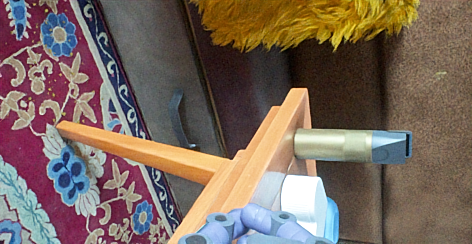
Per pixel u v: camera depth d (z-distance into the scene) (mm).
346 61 897
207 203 447
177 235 410
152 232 1118
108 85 940
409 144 536
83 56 866
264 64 831
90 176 894
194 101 917
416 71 857
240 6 685
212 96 911
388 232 1075
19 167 730
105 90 931
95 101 902
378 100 928
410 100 885
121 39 887
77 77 852
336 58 902
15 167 723
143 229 1079
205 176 661
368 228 1095
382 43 862
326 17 661
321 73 934
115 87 962
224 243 158
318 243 142
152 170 1110
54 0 792
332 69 916
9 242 716
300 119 603
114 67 957
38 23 760
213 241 151
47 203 789
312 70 939
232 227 165
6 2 699
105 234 943
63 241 828
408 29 830
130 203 1026
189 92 906
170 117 912
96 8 898
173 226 1218
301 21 686
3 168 702
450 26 807
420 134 918
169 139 1017
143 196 1076
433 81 856
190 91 903
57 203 812
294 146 570
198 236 149
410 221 1043
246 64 800
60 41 808
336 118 966
